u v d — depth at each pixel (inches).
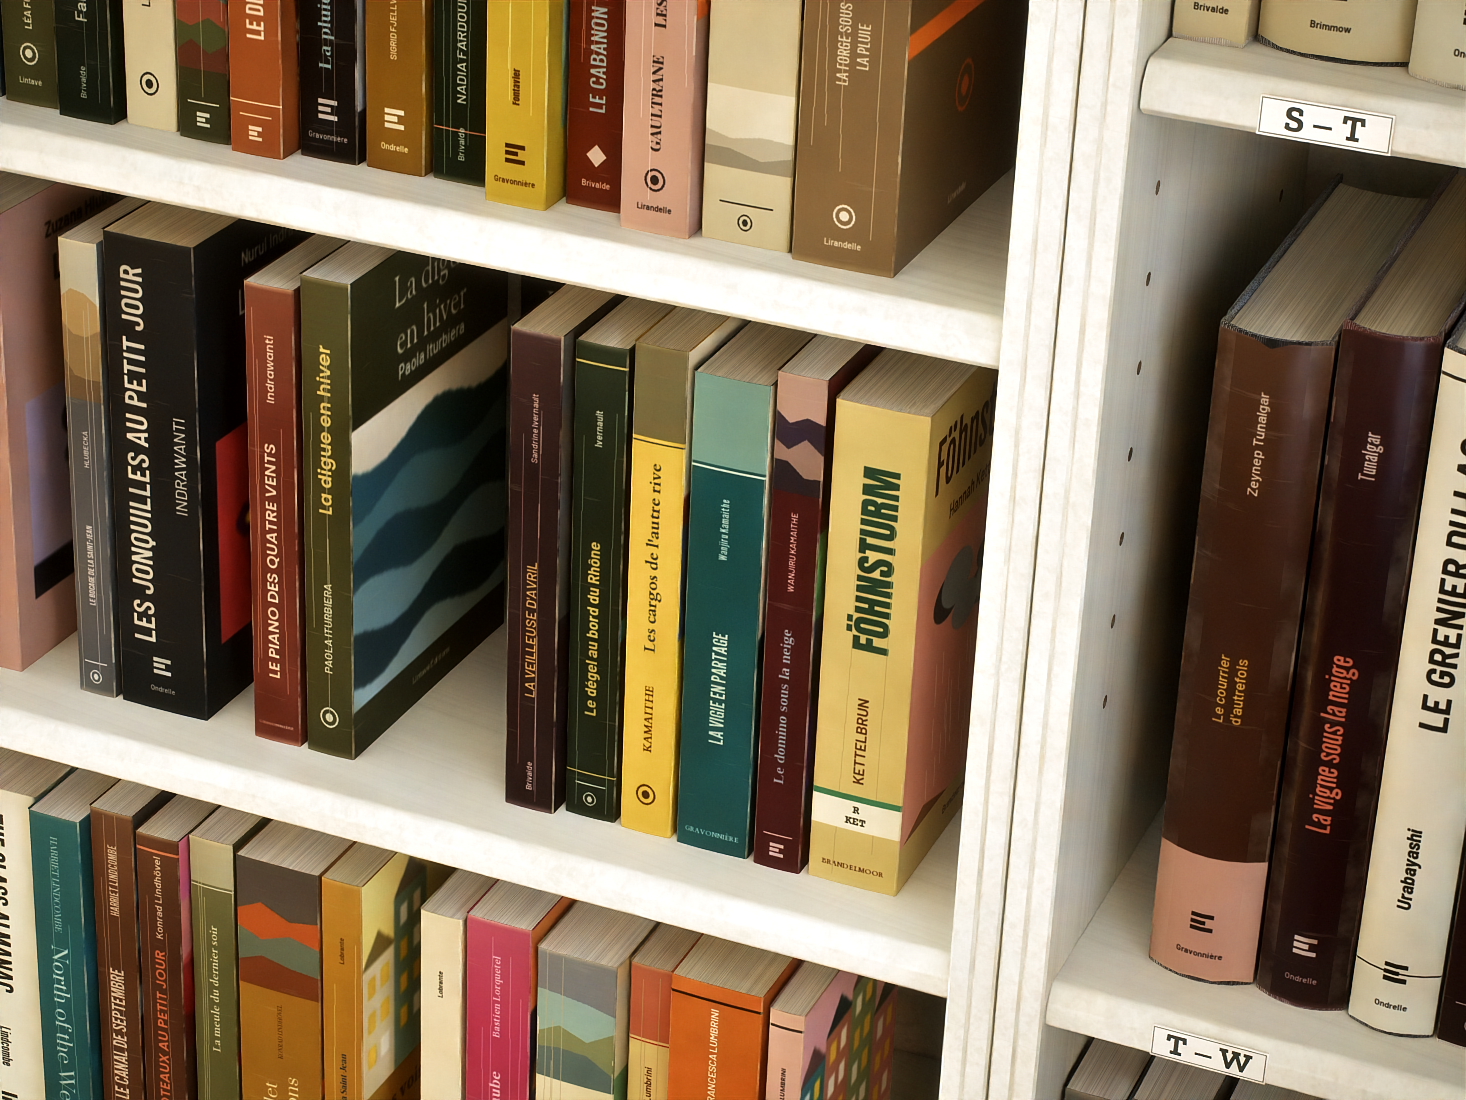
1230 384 44.28
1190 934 47.76
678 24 44.95
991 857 47.04
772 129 45.25
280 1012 55.12
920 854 50.49
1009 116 48.65
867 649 48.17
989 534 45.01
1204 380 48.94
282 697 52.63
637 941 52.60
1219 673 45.93
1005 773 46.40
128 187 48.56
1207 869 47.21
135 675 53.72
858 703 48.60
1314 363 43.74
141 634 53.33
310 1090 55.56
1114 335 43.46
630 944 52.51
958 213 47.37
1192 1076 49.86
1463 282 45.01
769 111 45.15
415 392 51.90
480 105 47.17
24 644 54.61
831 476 47.66
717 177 45.86
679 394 47.73
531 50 46.00
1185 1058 47.29
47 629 55.17
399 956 55.20
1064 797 46.24
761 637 48.97
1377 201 48.65
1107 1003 47.60
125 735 53.03
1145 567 47.92
